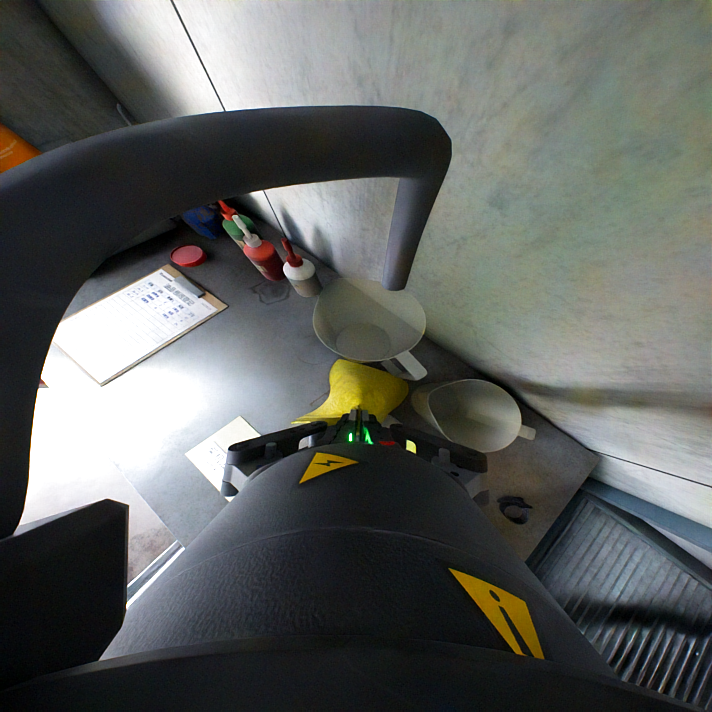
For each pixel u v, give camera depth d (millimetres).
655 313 151
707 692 401
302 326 436
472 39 106
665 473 300
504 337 287
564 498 353
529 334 251
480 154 142
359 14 125
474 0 97
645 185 108
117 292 438
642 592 446
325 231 373
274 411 378
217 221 478
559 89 102
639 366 192
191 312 430
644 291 145
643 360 185
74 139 520
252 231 414
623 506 429
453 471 86
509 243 178
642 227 121
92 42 365
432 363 422
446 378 413
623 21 81
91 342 400
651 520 392
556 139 115
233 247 495
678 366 170
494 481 357
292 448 107
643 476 347
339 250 398
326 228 361
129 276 456
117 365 388
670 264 126
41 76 435
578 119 105
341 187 255
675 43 78
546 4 87
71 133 511
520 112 116
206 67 239
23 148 320
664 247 122
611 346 194
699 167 95
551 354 254
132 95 437
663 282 134
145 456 345
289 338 426
